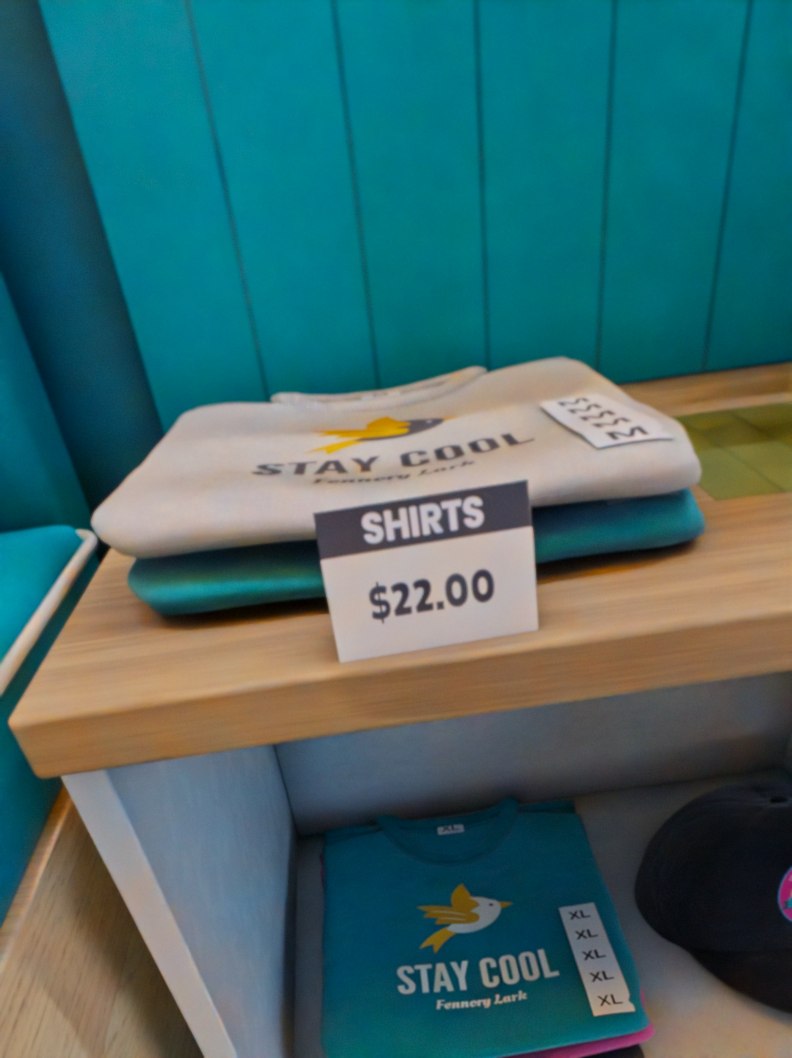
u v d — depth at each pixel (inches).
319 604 11.77
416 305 19.69
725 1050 22.02
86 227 18.73
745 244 19.46
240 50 16.26
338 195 18.06
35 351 20.34
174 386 20.37
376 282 19.28
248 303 19.30
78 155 17.83
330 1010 21.47
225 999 16.42
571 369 16.41
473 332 20.22
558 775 30.77
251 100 16.80
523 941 23.08
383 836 27.66
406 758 29.49
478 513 9.53
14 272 19.17
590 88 17.20
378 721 10.58
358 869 26.14
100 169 17.32
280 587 11.15
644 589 10.92
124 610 12.49
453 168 17.93
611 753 30.28
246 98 16.77
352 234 18.58
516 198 18.42
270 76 16.57
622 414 12.02
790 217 19.16
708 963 23.98
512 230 18.83
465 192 18.25
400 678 10.16
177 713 10.18
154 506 10.96
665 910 24.77
